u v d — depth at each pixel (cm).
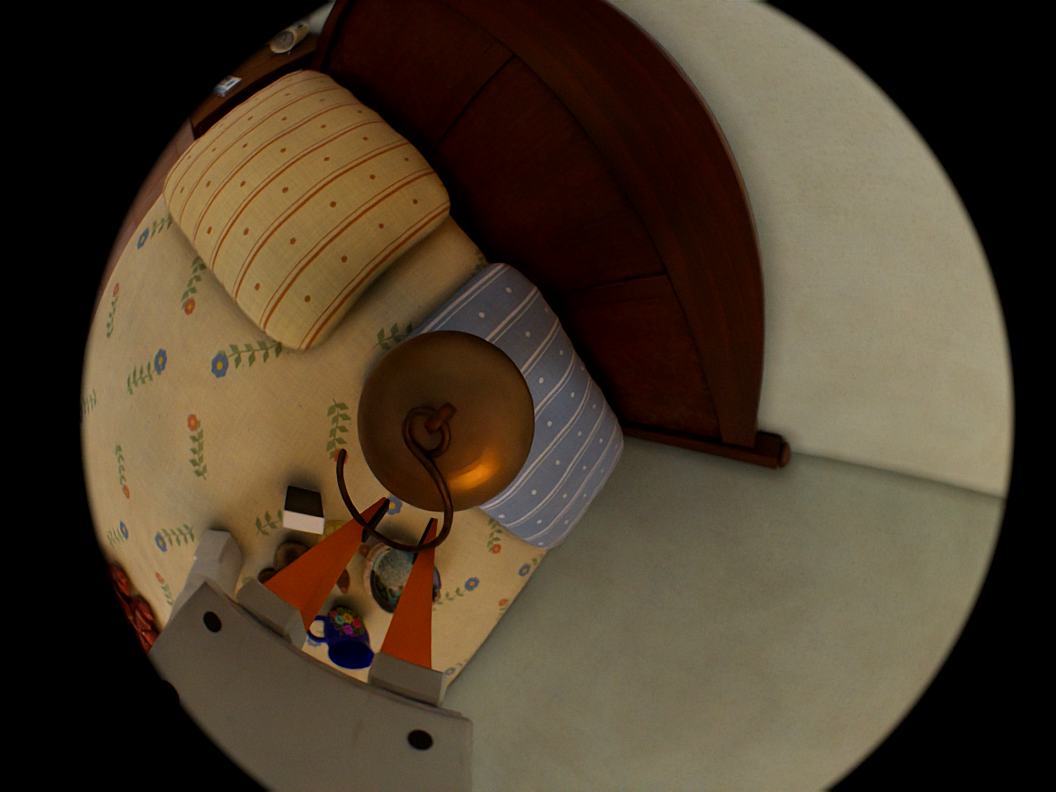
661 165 25.3
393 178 30.1
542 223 46.0
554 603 74.2
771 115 13.0
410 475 10.0
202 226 11.8
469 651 64.7
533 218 45.8
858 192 12.2
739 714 28.2
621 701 45.1
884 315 20.7
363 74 19.3
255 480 31.6
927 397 18.8
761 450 59.7
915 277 11.8
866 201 12.1
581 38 12.0
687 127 18.8
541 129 28.5
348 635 34.1
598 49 13.1
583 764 34.4
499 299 47.4
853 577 31.1
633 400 80.9
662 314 49.4
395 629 7.0
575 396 57.5
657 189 28.7
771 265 31.7
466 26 11.4
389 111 30.0
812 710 17.0
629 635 57.0
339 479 10.3
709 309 40.4
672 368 60.0
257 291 22.6
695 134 19.1
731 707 30.6
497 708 56.4
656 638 52.9
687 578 58.8
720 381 51.7
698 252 33.4
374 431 9.7
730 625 45.0
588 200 37.1
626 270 45.7
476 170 40.4
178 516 18.4
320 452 39.8
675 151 22.5
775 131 14.6
